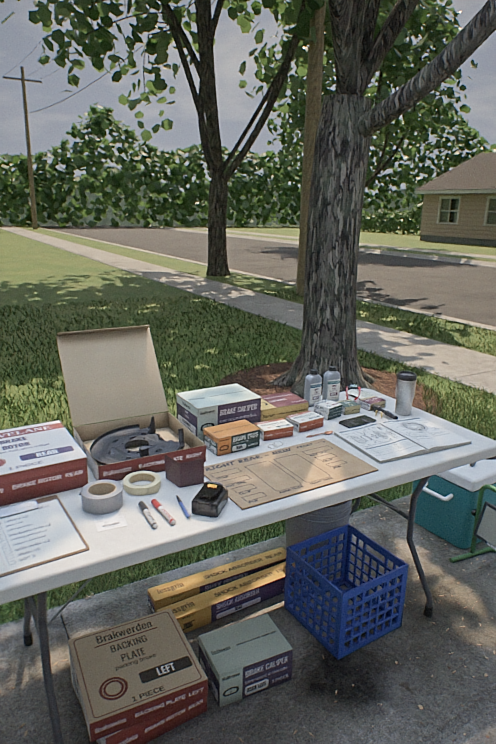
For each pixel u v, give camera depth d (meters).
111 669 1.743
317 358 4.675
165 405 2.145
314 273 4.550
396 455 1.922
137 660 1.780
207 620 2.163
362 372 4.968
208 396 2.119
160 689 1.675
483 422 4.195
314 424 2.165
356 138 4.235
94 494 1.609
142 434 2.001
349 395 2.570
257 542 2.695
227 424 2.015
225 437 1.907
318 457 1.907
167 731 1.719
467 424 4.259
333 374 2.433
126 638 1.869
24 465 1.600
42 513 1.529
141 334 2.208
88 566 1.330
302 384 4.698
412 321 8.118
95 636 1.875
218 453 1.911
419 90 3.836
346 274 4.509
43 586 1.284
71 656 1.808
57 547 1.380
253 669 1.828
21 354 5.955
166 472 1.740
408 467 1.862
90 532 1.454
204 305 9.033
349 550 2.376
